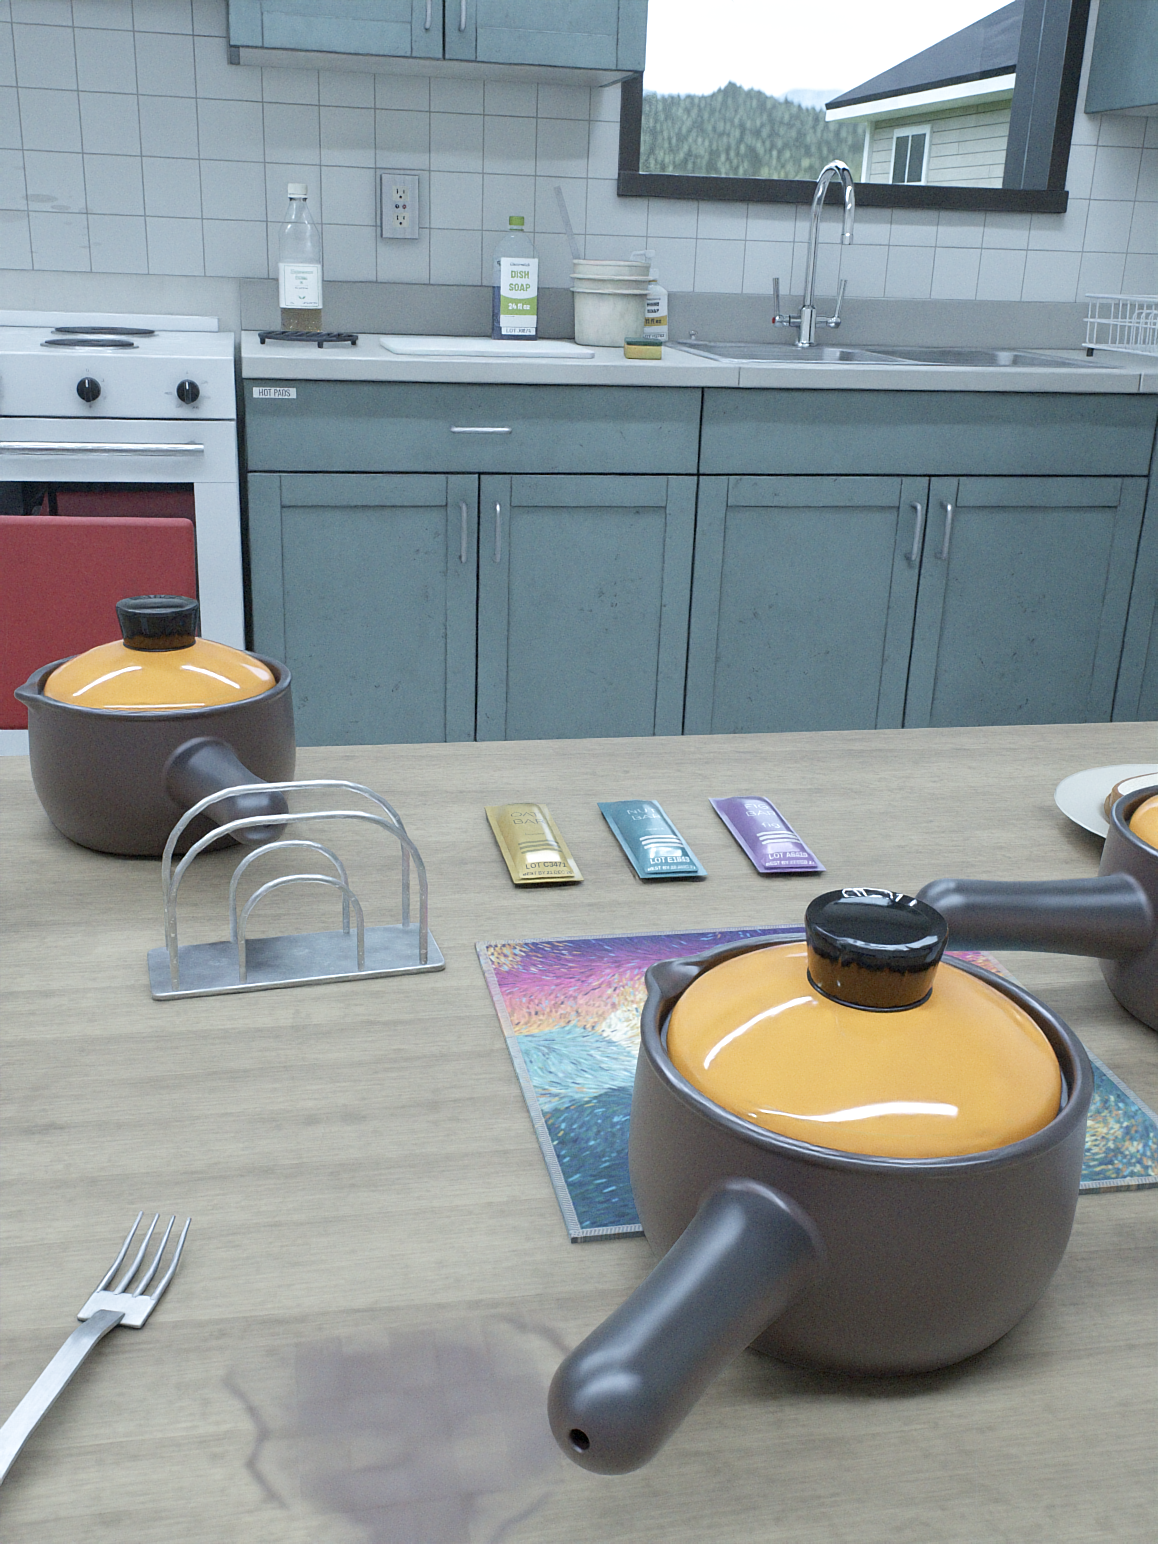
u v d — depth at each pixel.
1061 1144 0.504
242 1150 0.645
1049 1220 0.510
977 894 0.726
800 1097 0.502
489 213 3.141
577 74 2.877
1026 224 3.376
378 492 2.667
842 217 3.289
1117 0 3.182
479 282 3.181
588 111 3.115
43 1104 0.673
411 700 2.808
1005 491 2.906
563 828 1.008
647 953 0.829
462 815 1.024
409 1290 0.563
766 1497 0.477
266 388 2.576
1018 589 2.984
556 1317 0.552
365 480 2.656
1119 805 0.798
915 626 2.961
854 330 3.356
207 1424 0.498
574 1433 0.413
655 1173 0.534
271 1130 0.660
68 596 1.573
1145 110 3.212
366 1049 0.727
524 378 2.640
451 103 3.058
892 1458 0.495
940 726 3.049
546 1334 0.543
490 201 3.133
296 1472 0.480
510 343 2.861
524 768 1.120
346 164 3.056
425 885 0.790
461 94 3.057
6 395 2.473
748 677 2.930
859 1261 0.491
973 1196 0.487
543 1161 0.645
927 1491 0.482
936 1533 0.467
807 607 2.907
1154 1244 0.607
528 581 2.779
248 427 2.592
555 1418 0.415
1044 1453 0.499
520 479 2.710
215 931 0.843
